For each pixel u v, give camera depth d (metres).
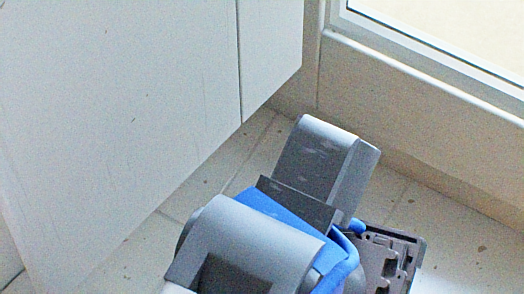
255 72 0.838
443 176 0.994
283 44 0.849
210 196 1.018
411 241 0.756
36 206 0.689
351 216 0.676
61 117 0.652
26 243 0.707
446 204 1.012
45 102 0.628
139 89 0.708
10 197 0.658
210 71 0.775
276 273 0.579
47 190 0.689
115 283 0.974
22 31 0.572
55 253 0.747
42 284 0.759
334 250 0.600
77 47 0.622
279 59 0.860
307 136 0.648
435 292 0.967
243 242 0.588
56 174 0.686
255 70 0.835
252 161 1.037
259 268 0.581
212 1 0.718
